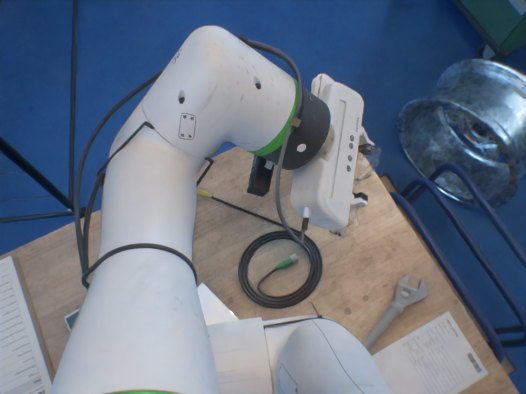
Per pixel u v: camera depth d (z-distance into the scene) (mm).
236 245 928
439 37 2209
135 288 357
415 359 857
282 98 510
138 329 323
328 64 2149
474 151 1954
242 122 501
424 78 2129
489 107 1532
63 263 911
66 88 2088
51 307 882
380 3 2276
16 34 2187
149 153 496
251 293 890
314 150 556
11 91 2079
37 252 918
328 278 907
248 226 942
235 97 480
